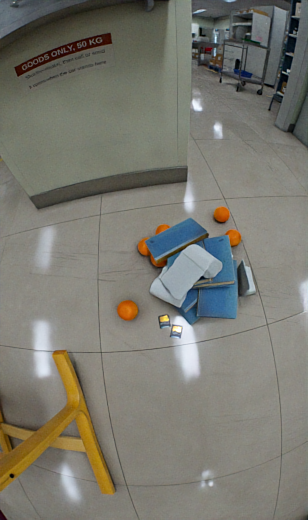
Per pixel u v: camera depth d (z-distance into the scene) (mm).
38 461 295
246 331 567
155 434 413
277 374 478
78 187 829
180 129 644
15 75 287
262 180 910
